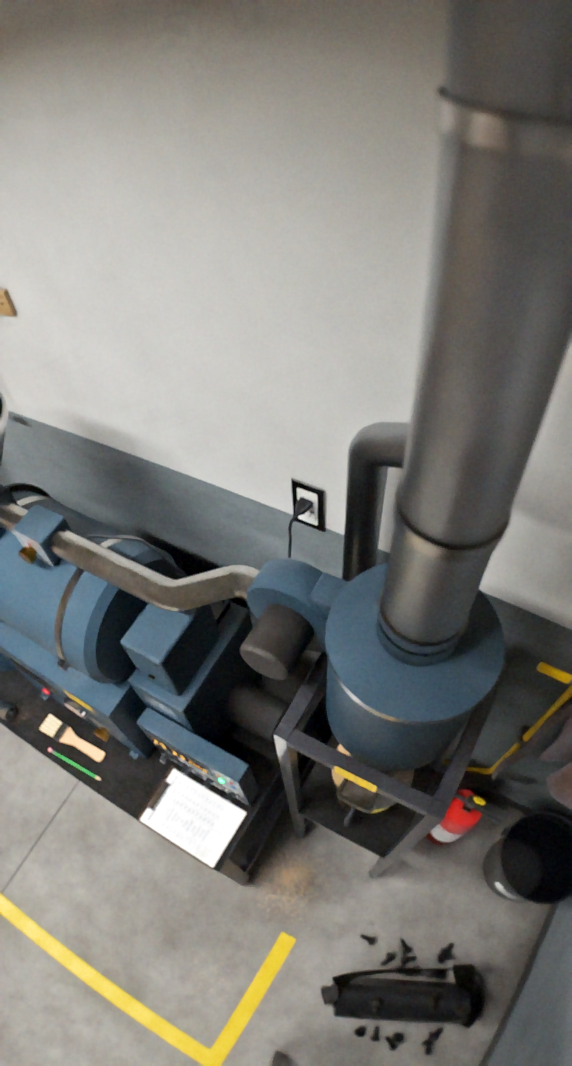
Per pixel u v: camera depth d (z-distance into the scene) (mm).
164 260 785
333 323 732
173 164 641
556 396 634
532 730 1220
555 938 1390
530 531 830
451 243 284
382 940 1580
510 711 1283
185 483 1266
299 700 912
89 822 1865
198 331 873
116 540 1079
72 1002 1544
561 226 243
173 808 1324
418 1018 1279
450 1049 1377
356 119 494
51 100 627
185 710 1114
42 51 565
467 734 851
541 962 1386
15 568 1067
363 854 1730
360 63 443
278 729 889
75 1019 1514
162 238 753
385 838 1334
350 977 1357
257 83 506
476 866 1665
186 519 1397
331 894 1673
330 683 787
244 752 1389
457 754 836
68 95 611
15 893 1745
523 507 802
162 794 1338
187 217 703
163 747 1243
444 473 417
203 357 916
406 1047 1398
